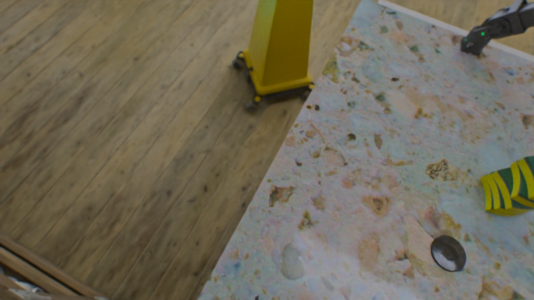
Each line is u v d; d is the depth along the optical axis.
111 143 1.655
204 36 2.052
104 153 1.626
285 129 1.765
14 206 1.473
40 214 1.464
